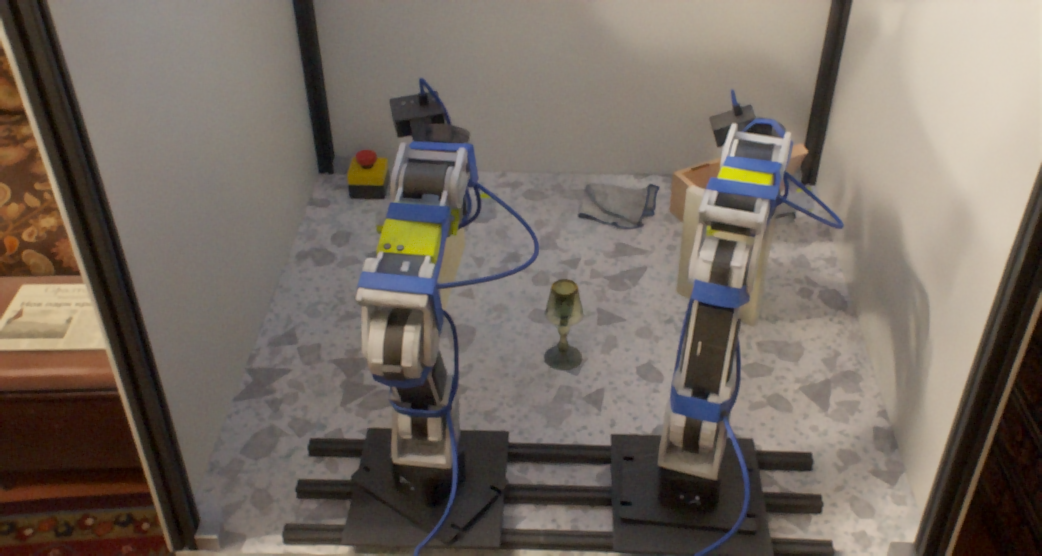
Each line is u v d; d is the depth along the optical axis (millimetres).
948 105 1391
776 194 1299
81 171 1054
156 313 1319
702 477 1388
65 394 2200
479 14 1946
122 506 2365
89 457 2323
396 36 1977
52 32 989
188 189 1416
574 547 1403
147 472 1316
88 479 2437
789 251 1940
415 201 1248
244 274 1663
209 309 1508
